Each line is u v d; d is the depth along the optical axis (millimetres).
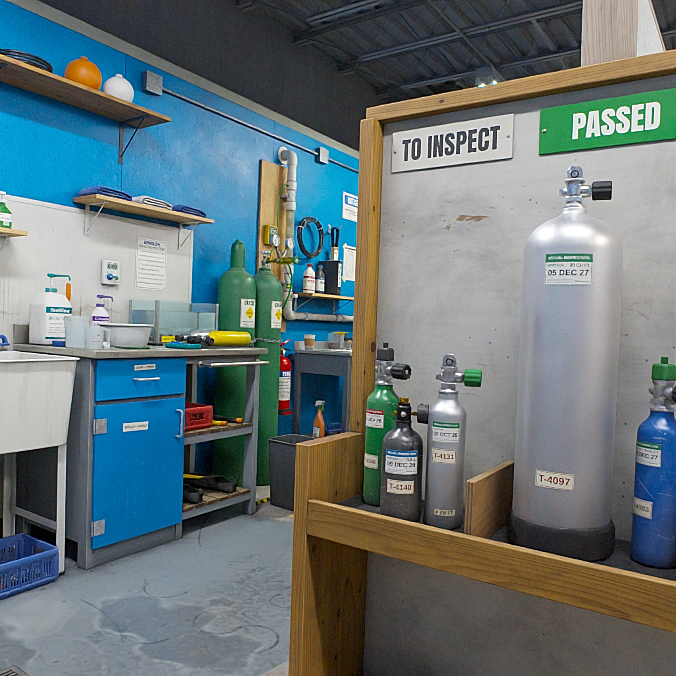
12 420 2206
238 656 1881
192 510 2956
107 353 2472
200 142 3674
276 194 4244
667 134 1196
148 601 2228
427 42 4018
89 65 2832
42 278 2889
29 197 2821
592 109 1276
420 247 1506
